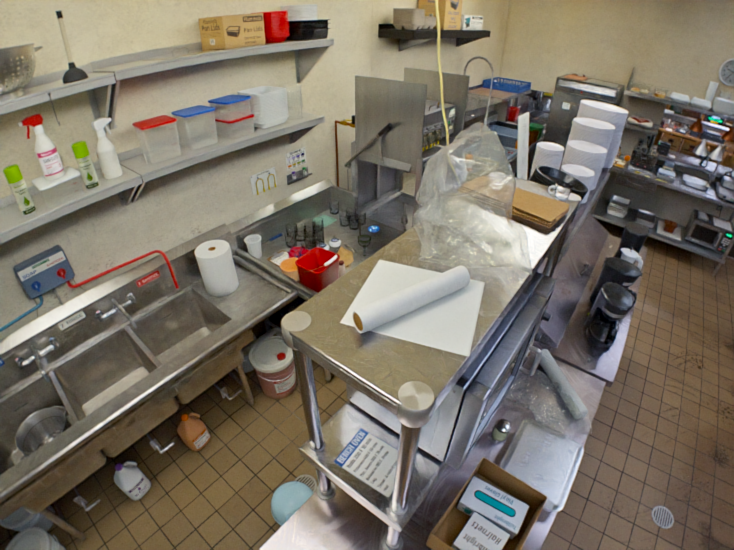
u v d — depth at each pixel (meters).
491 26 4.416
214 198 2.383
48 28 1.296
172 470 2.211
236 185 2.482
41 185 1.335
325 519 1.228
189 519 1.970
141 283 2.105
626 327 2.001
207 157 1.888
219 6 1.880
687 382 2.754
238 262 2.560
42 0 1.233
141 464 2.221
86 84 1.296
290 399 2.705
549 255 1.483
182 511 2.004
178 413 2.561
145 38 1.655
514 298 0.891
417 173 2.587
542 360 1.756
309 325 0.789
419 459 1.069
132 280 2.052
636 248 2.332
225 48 1.756
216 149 1.912
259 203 2.701
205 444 2.358
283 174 2.776
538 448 1.371
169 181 2.089
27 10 1.207
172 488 2.114
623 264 1.994
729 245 3.699
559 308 2.027
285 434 2.474
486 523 1.091
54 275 1.661
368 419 1.179
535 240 1.075
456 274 0.852
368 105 2.575
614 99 3.922
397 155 2.628
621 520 1.945
